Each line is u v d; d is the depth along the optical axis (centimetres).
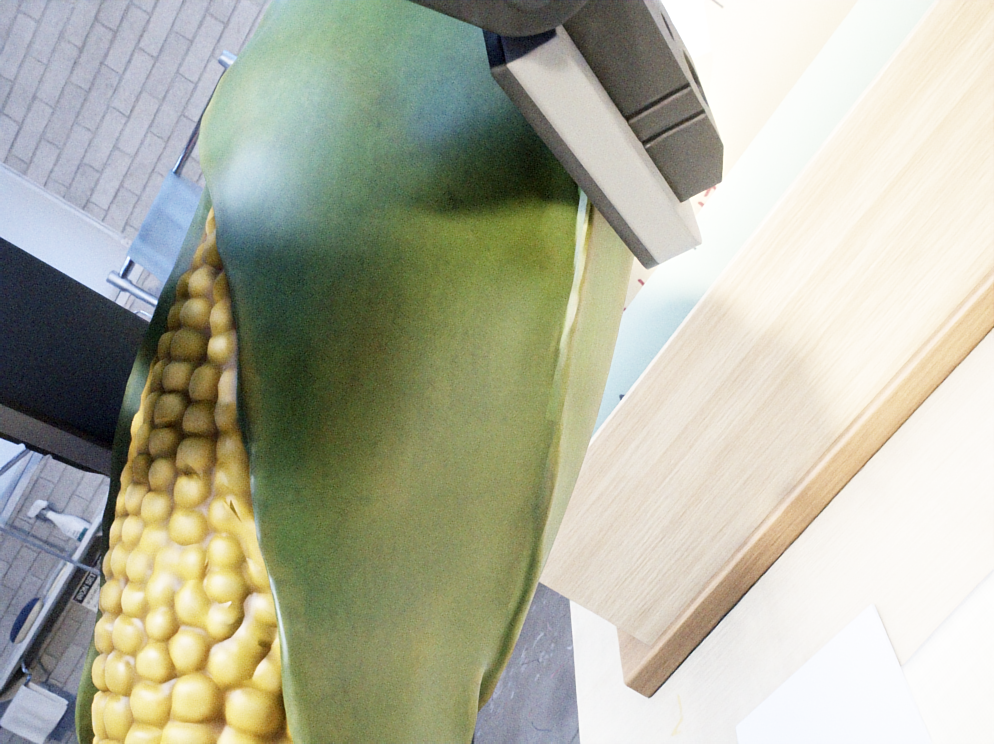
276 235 10.7
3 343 11.7
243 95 11.8
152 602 10.1
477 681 10.9
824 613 34.0
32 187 341.9
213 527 10.1
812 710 31.6
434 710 10.1
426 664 10.0
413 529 10.2
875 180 32.7
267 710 9.7
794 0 36.8
